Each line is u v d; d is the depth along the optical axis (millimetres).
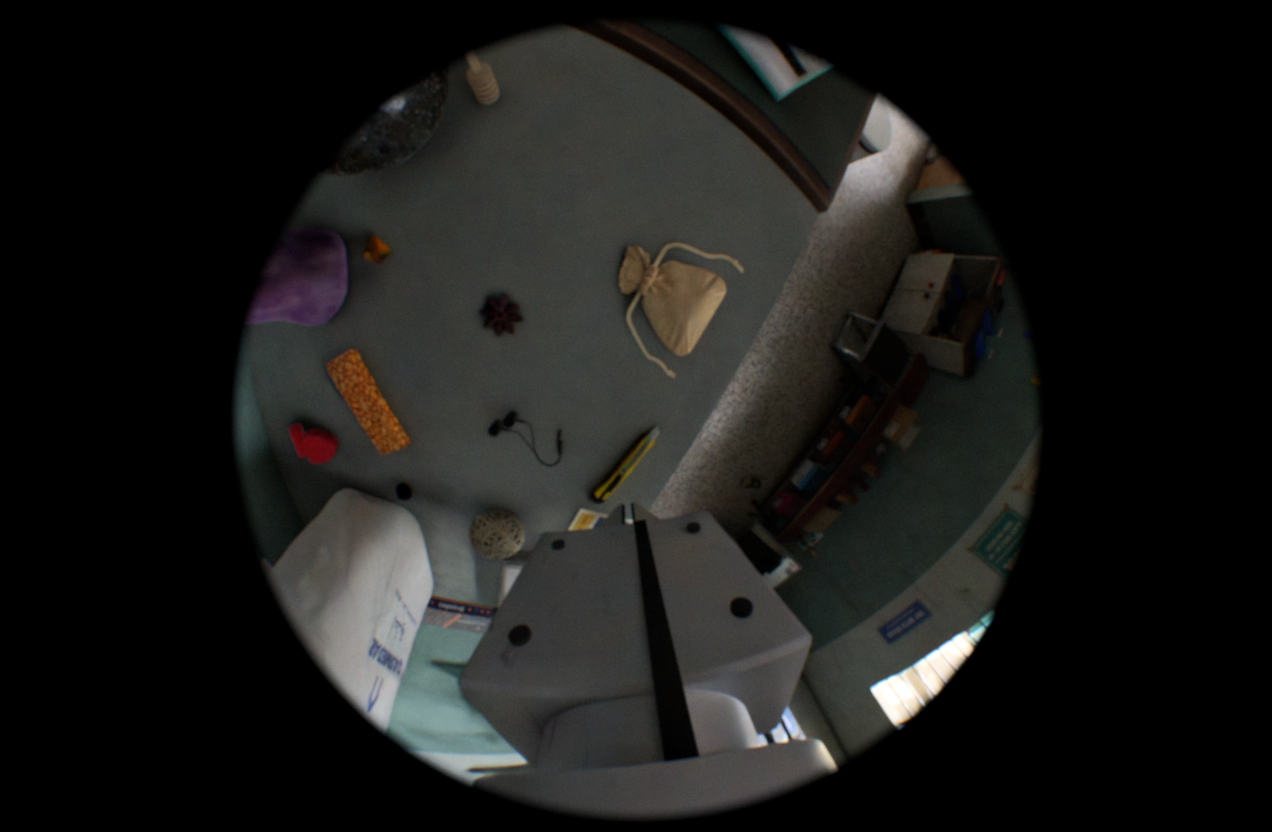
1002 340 622
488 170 122
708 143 141
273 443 148
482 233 145
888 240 941
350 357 143
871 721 571
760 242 194
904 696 2070
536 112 106
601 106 113
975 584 525
